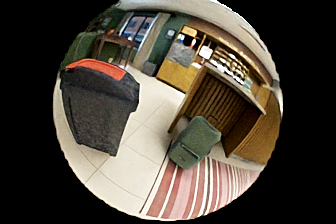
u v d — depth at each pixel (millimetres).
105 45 1345
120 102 288
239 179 592
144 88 1783
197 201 365
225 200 318
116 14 2305
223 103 1111
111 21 2500
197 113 1247
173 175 551
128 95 307
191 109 1252
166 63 2600
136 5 2044
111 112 314
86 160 334
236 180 582
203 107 1201
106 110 321
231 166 804
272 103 556
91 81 241
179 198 382
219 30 2128
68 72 181
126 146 613
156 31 2532
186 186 488
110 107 286
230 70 2504
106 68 331
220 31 2132
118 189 307
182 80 2642
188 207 309
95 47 1069
